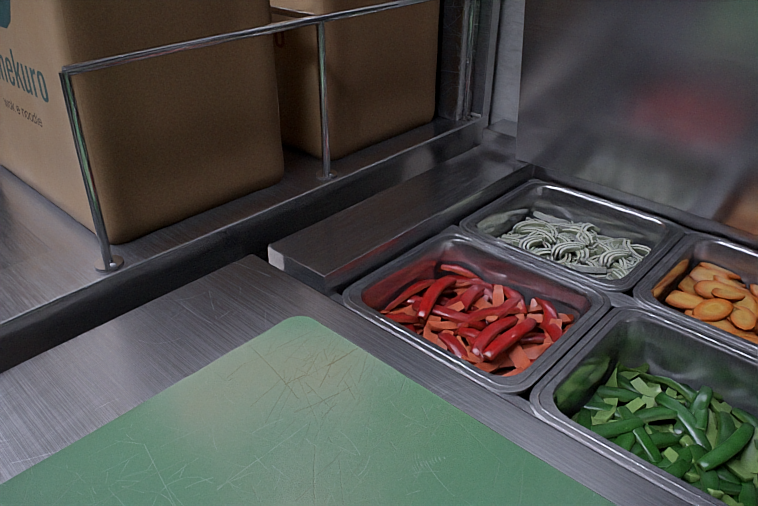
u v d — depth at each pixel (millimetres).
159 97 495
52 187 556
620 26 565
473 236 609
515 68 759
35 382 404
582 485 319
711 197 580
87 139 466
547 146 679
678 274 578
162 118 503
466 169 698
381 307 551
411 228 582
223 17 512
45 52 462
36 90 502
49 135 518
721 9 498
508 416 380
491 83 774
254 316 465
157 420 357
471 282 582
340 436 347
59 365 418
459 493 315
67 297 455
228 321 460
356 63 642
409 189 654
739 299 550
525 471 327
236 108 552
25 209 569
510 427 372
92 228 519
